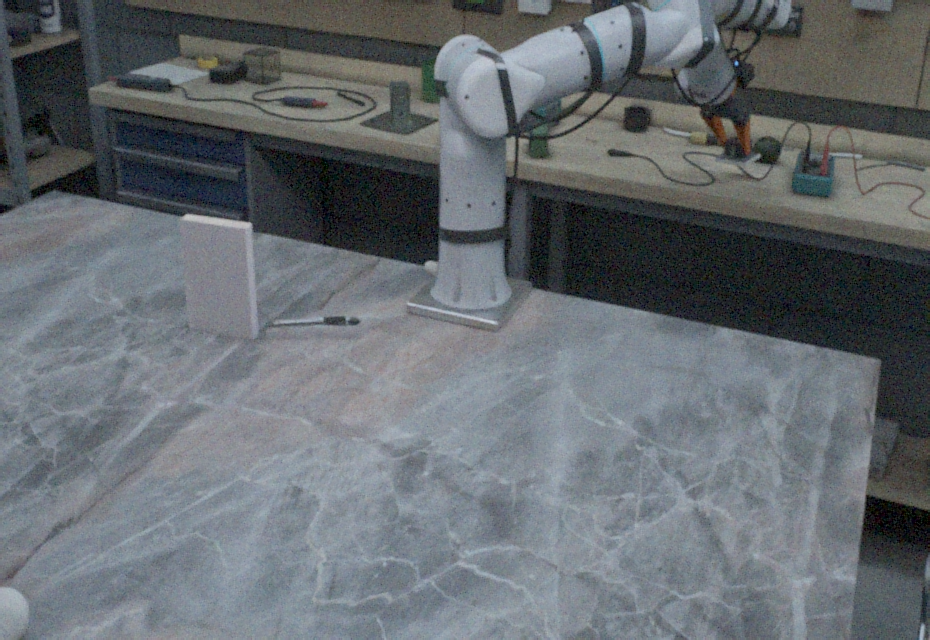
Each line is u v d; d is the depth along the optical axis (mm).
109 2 3507
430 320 1987
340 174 3372
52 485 1512
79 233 2310
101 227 2342
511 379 1803
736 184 2493
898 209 2374
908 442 2837
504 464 1583
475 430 1663
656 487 1542
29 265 2160
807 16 2607
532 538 1433
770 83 2697
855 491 1544
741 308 2981
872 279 2805
